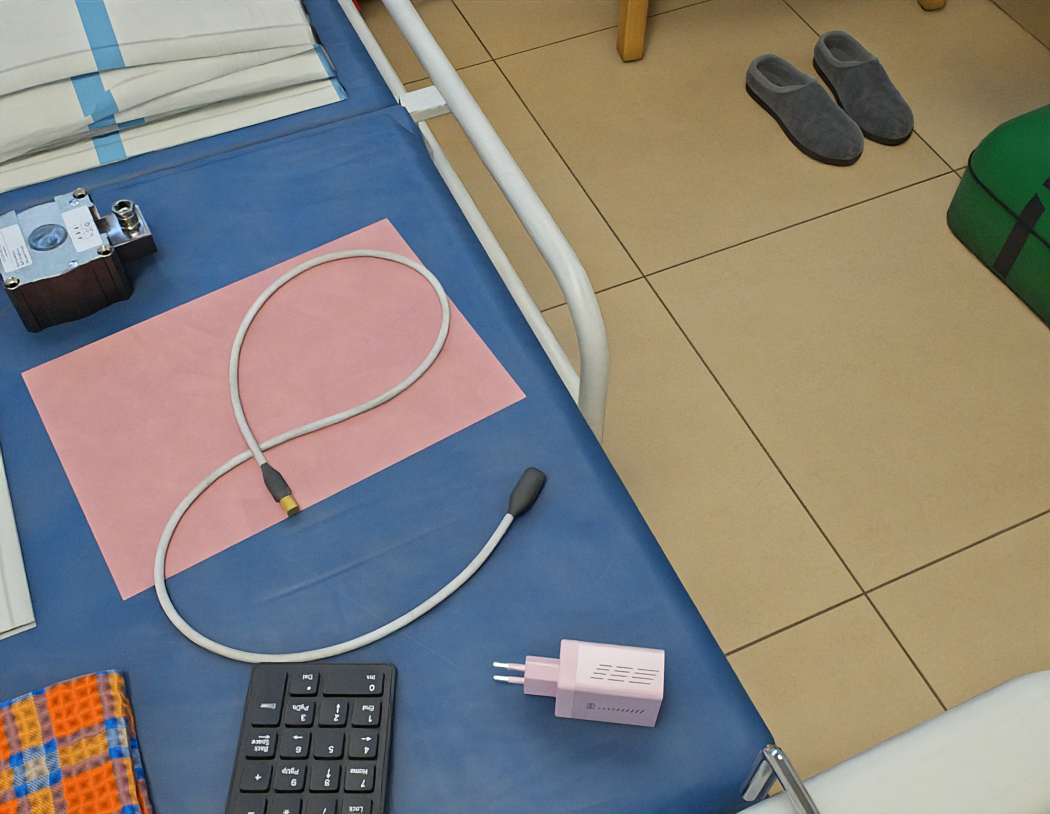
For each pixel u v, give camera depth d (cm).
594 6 211.6
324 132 92.7
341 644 64.8
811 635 134.6
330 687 62.7
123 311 80.8
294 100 95.0
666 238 174.7
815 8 211.4
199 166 90.2
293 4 96.7
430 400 76.1
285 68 94.9
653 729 62.4
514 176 94.8
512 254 172.5
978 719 32.6
